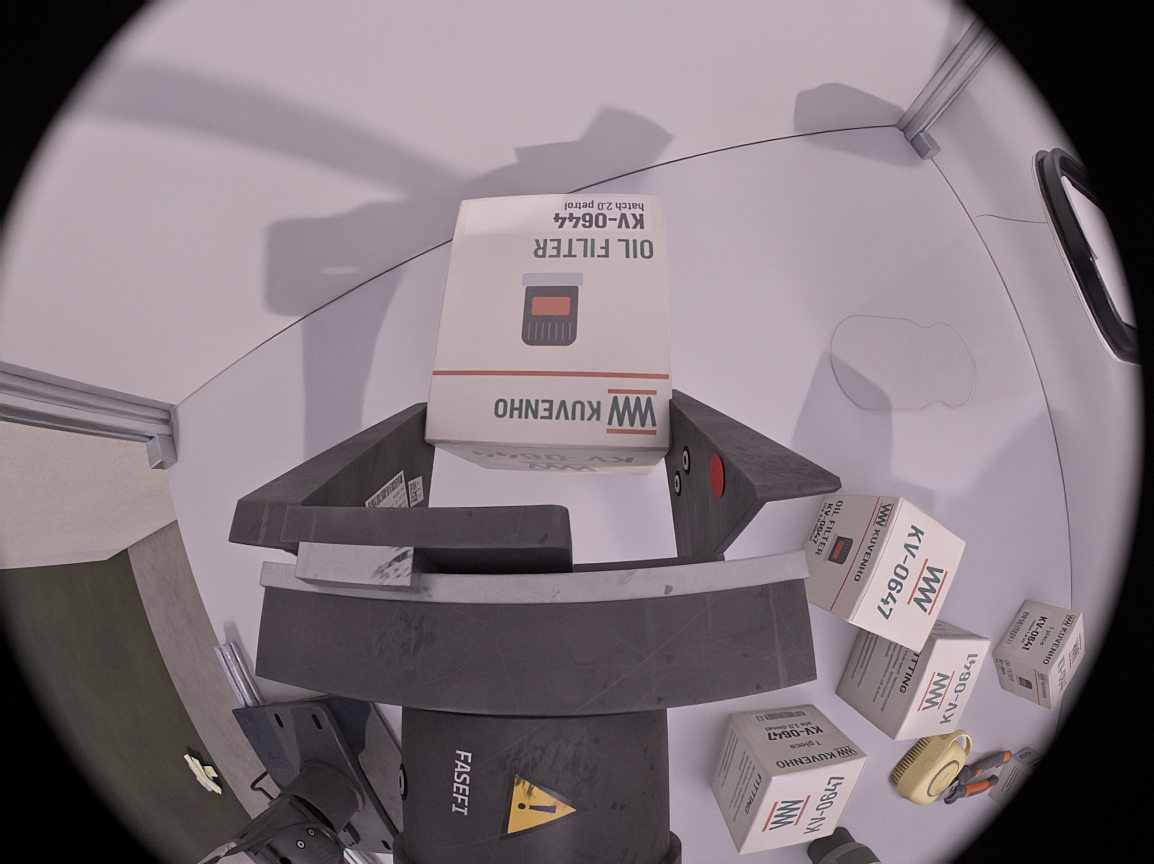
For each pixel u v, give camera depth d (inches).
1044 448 12.21
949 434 12.77
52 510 21.36
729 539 3.66
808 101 12.10
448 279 6.60
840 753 8.51
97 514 28.47
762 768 8.81
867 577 8.72
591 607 2.62
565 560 2.93
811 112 12.87
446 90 8.20
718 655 2.38
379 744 11.70
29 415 6.81
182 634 42.91
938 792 8.75
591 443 5.86
